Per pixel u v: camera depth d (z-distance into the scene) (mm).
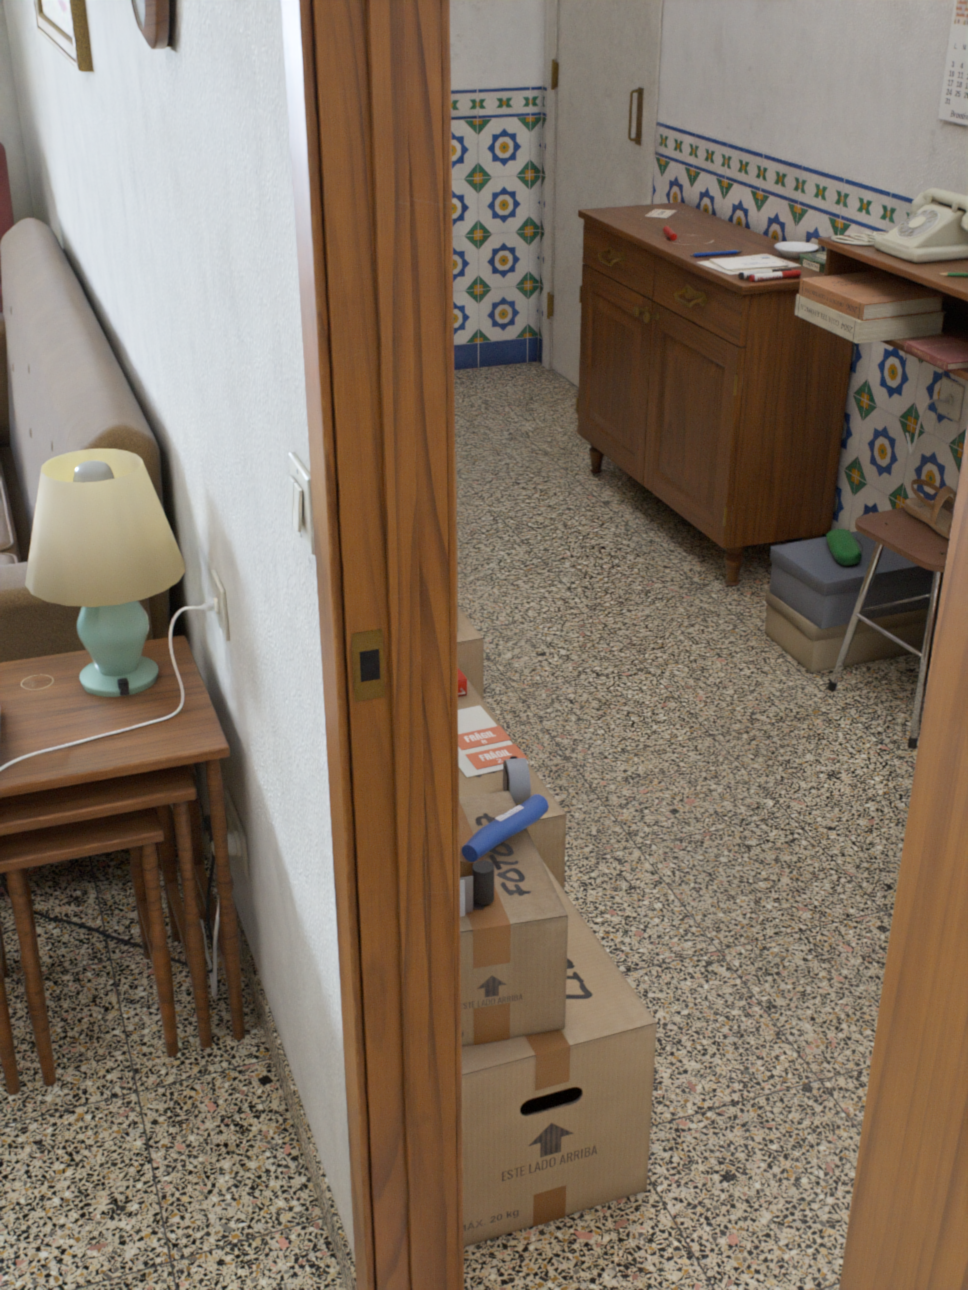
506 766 2321
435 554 1370
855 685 3420
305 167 1196
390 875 1512
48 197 4157
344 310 1241
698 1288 1954
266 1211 2066
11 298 3582
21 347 3358
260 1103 2247
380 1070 1621
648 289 4002
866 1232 460
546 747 3173
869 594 3425
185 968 2526
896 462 3607
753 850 2834
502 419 5140
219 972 2517
